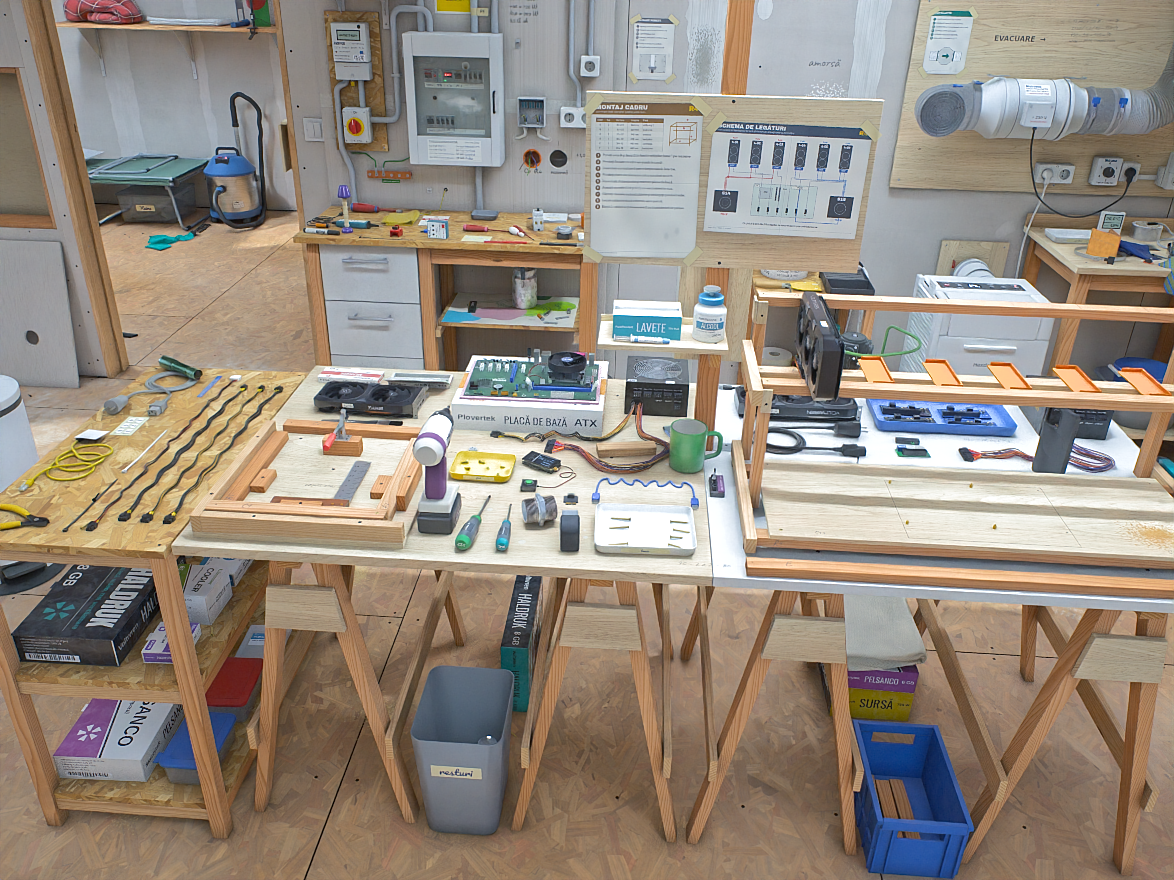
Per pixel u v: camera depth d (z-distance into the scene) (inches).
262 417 90.35
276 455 81.07
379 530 69.43
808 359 71.38
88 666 79.08
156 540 71.84
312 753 94.00
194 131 267.88
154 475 80.38
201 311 202.73
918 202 147.05
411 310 139.59
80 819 86.54
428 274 137.07
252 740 82.38
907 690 96.58
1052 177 141.47
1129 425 144.44
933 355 133.30
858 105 69.91
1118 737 83.21
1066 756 95.47
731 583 67.88
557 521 73.74
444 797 83.34
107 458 82.81
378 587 118.07
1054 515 72.16
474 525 71.18
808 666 106.29
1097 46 134.68
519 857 83.82
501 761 81.90
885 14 135.40
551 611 97.99
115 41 258.29
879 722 89.85
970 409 91.63
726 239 75.16
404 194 148.31
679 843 85.43
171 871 81.93
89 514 74.86
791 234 74.55
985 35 135.07
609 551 69.77
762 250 75.35
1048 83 131.34
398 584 118.69
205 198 276.52
